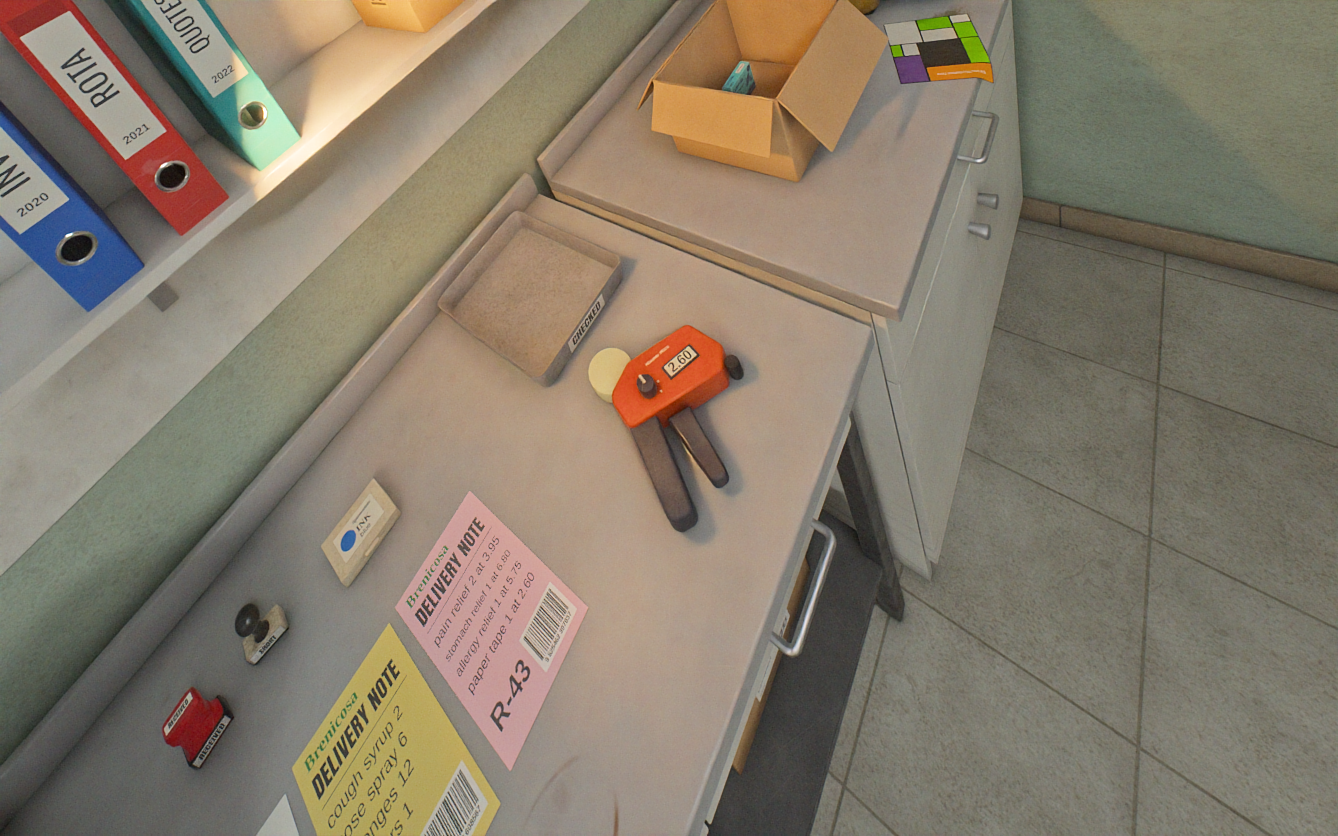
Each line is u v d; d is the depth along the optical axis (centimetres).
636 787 55.0
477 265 113.9
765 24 128.1
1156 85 131.5
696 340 83.4
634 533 71.2
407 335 106.7
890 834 96.8
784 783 90.8
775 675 100.3
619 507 74.0
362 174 102.8
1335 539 103.6
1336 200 122.1
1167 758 92.8
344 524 83.8
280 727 69.0
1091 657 103.3
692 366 80.6
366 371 101.4
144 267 60.9
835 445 72.2
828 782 103.3
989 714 102.6
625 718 58.9
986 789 96.7
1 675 72.8
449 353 102.9
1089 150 148.4
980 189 124.0
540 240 116.1
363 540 81.0
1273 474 112.4
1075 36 136.5
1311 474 110.6
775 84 126.8
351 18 100.1
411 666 68.9
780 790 90.4
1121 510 116.1
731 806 91.0
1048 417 131.8
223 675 75.7
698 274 96.7
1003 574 115.2
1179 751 92.9
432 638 70.3
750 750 94.8
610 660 62.8
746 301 89.7
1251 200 131.8
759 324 86.1
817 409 74.4
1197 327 134.6
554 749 59.0
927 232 88.8
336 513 87.4
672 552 68.3
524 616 68.6
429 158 111.9
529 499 78.8
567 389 89.3
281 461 92.1
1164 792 90.6
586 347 93.7
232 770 67.5
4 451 72.1
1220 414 121.7
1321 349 123.8
